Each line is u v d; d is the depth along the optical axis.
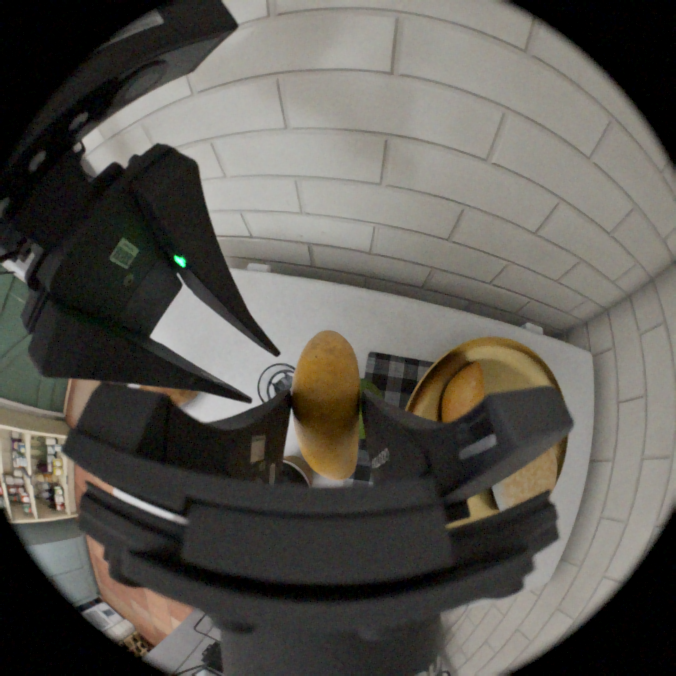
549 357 0.306
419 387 0.280
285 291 0.351
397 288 0.492
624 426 0.188
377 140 0.203
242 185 0.298
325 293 0.349
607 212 0.137
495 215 0.247
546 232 0.230
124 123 0.147
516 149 0.150
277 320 0.336
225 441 0.052
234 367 0.314
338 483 0.263
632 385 0.192
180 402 0.268
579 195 0.150
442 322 0.330
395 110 0.162
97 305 0.057
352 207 0.313
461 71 0.096
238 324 0.121
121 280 0.066
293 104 0.170
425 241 0.341
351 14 0.061
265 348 0.141
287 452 0.277
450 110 0.143
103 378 0.055
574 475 0.230
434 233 0.319
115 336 0.058
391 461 0.080
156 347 0.093
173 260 0.090
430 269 0.403
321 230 0.375
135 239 0.061
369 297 0.345
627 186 0.083
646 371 0.159
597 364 0.305
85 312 0.060
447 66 0.096
